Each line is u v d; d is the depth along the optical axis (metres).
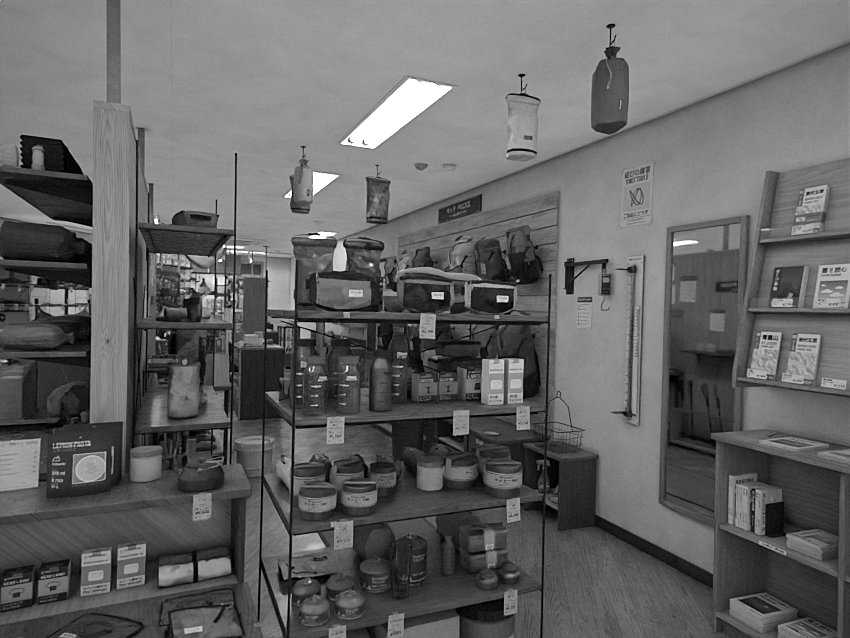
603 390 3.685
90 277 2.141
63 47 2.615
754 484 2.509
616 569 3.110
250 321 8.239
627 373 3.477
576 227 3.956
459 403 1.926
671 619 2.627
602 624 2.564
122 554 1.774
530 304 4.409
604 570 3.093
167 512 1.985
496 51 2.512
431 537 2.307
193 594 1.731
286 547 3.280
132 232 2.241
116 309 2.002
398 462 2.056
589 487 3.705
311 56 2.609
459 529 2.067
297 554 2.125
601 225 3.726
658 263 3.286
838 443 2.407
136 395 2.511
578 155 3.951
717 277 2.920
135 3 2.208
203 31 2.408
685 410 3.087
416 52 2.539
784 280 2.466
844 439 2.386
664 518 3.225
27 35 2.513
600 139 3.742
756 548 2.634
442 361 2.185
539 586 1.937
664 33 2.330
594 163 3.800
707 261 2.975
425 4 2.143
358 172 4.804
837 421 2.411
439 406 1.857
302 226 8.158
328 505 1.656
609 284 3.616
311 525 1.618
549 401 3.914
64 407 2.724
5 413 2.702
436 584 1.919
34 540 1.835
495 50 2.502
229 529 2.069
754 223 2.757
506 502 1.877
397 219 7.134
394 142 3.911
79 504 1.641
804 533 2.319
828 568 2.125
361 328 8.431
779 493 2.451
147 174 5.118
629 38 2.375
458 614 1.964
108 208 1.985
